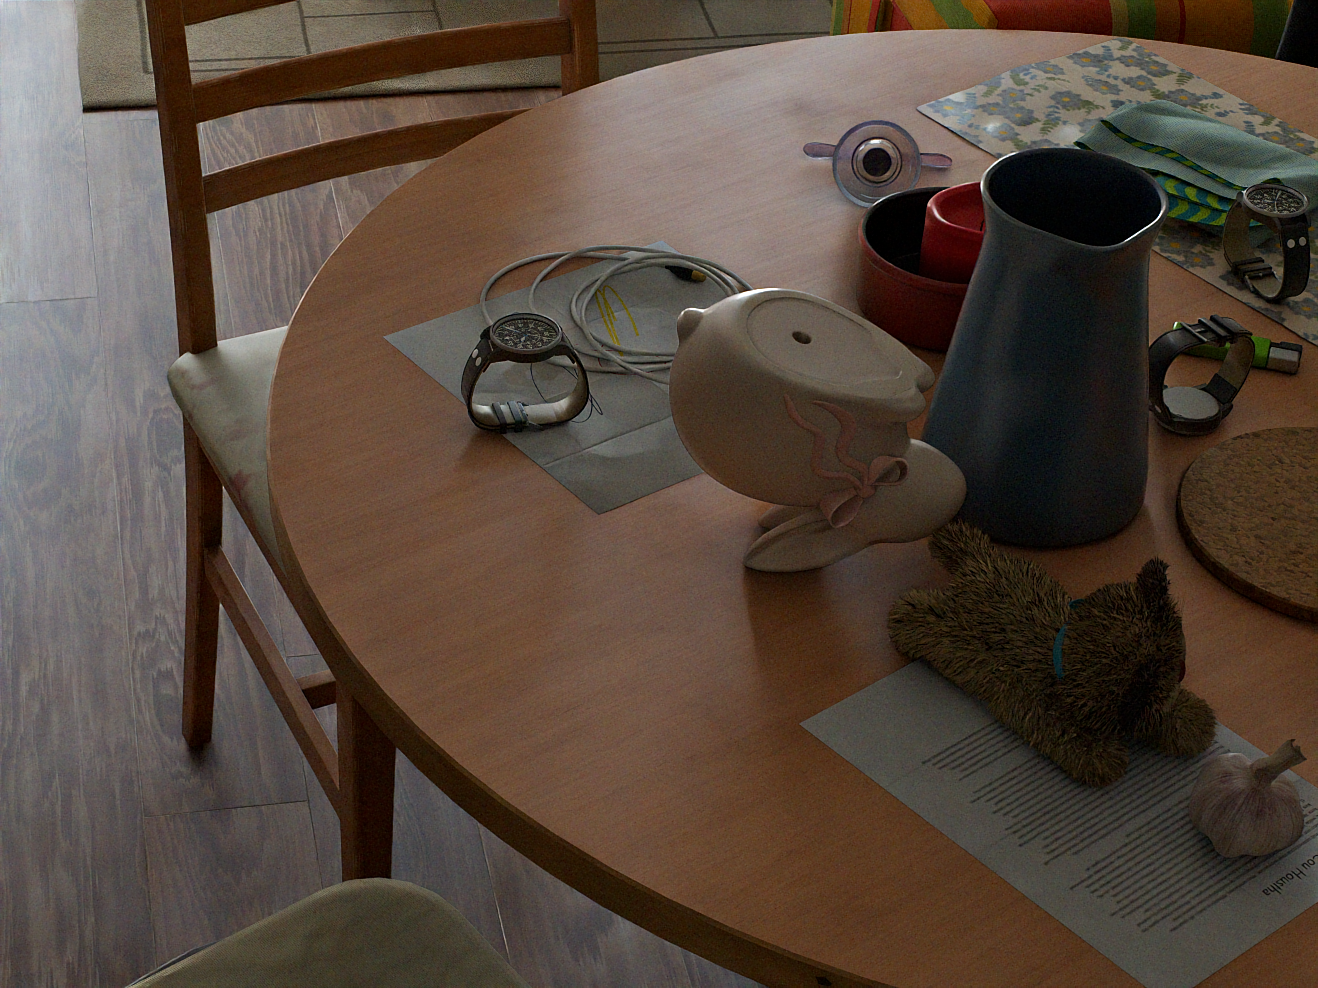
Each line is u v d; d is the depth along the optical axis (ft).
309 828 7.949
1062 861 4.453
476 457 5.301
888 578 5.051
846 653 4.865
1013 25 9.238
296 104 11.557
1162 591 4.480
